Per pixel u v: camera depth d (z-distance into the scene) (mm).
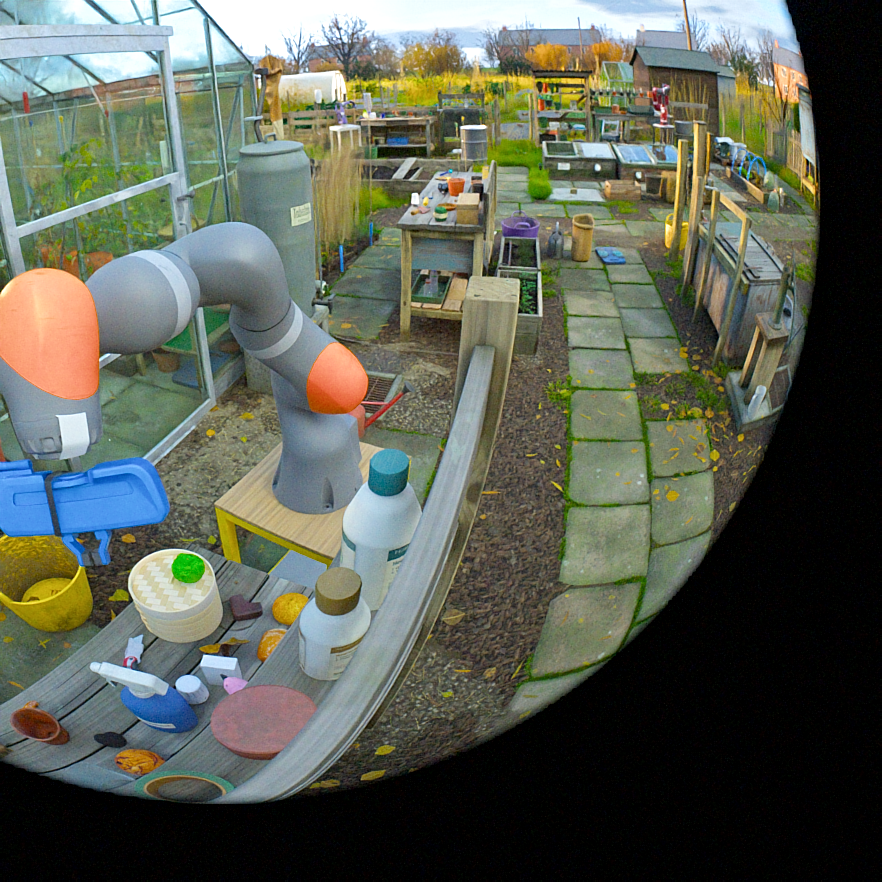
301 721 241
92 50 1885
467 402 354
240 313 906
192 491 2045
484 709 645
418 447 2105
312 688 326
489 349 421
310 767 91
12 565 1431
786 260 2211
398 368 2813
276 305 870
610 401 1967
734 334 1634
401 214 5913
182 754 238
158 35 2210
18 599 1369
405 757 531
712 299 2119
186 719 428
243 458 2243
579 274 3495
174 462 2257
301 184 2473
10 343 481
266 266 818
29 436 465
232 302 853
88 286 662
